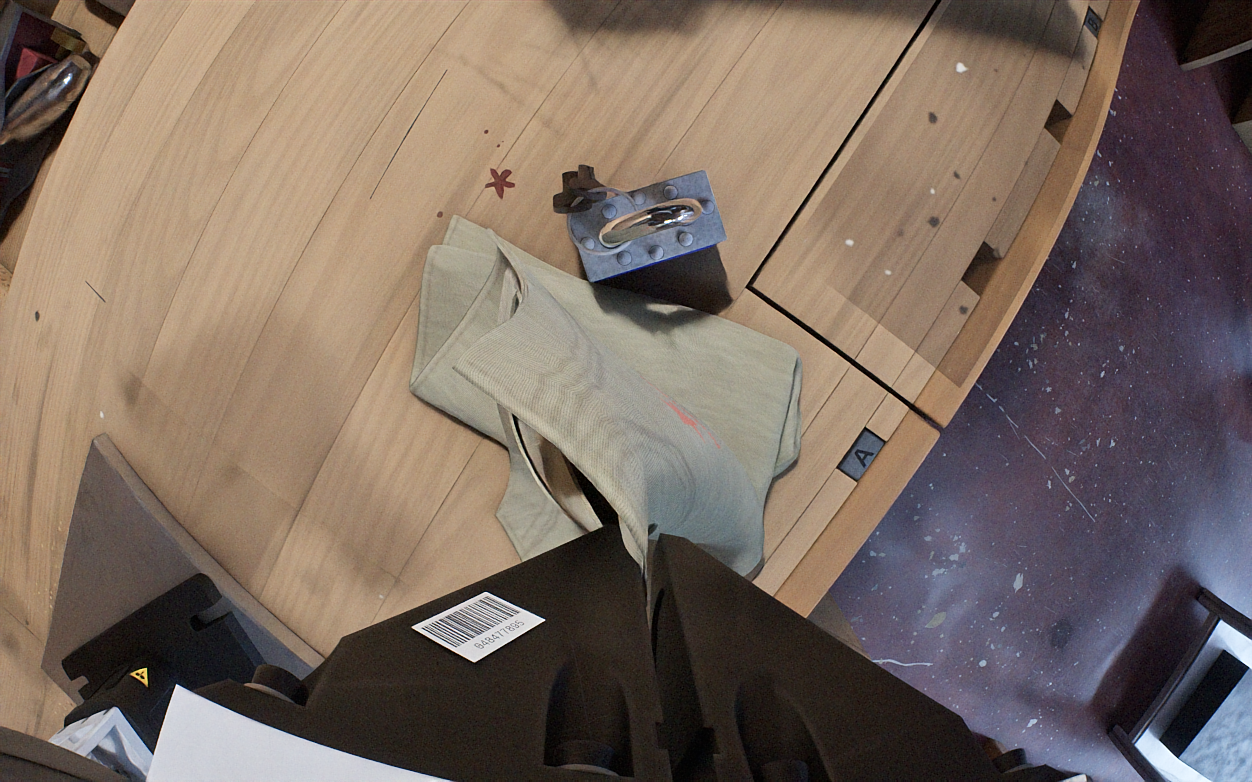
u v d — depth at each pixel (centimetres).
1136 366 114.2
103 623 29.9
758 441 28.3
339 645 6.2
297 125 27.3
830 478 30.9
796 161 28.4
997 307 29.7
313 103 27.2
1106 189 107.6
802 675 7.7
